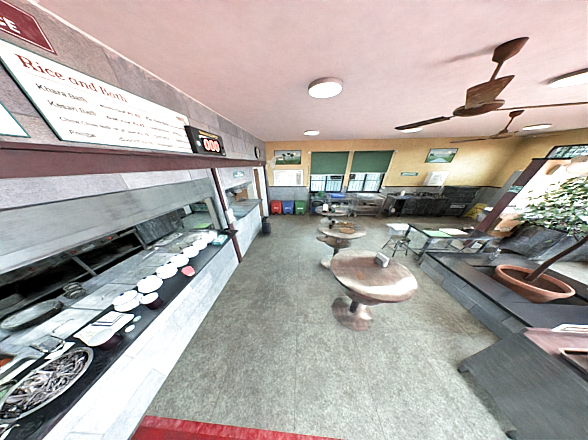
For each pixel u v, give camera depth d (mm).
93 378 666
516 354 933
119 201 876
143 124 1010
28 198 599
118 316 914
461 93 1451
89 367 702
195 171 1541
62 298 1211
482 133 3540
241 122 2355
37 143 617
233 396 1151
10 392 592
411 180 4662
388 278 1251
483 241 2636
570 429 744
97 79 779
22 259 582
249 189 3434
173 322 1313
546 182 2311
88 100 749
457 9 650
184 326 1443
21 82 570
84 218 736
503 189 3879
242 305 1893
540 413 837
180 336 1396
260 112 1911
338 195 4610
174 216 3797
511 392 951
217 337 1545
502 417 1041
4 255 546
